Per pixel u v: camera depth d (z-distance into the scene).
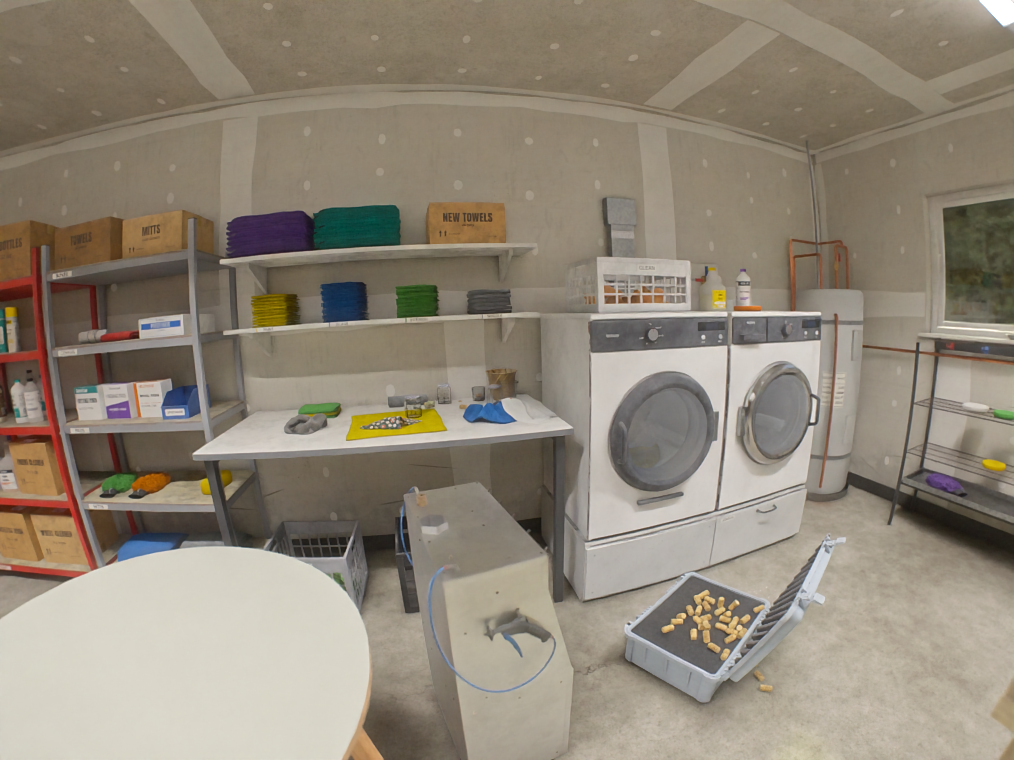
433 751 0.984
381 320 1.814
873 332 2.290
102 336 1.450
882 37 1.107
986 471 1.480
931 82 1.284
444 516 0.981
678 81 1.847
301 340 2.027
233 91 1.637
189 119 1.722
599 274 1.695
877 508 2.084
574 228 2.254
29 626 0.477
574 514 1.844
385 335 2.116
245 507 2.053
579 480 1.767
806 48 1.338
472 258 2.160
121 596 0.644
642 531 1.749
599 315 1.564
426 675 1.322
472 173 2.102
